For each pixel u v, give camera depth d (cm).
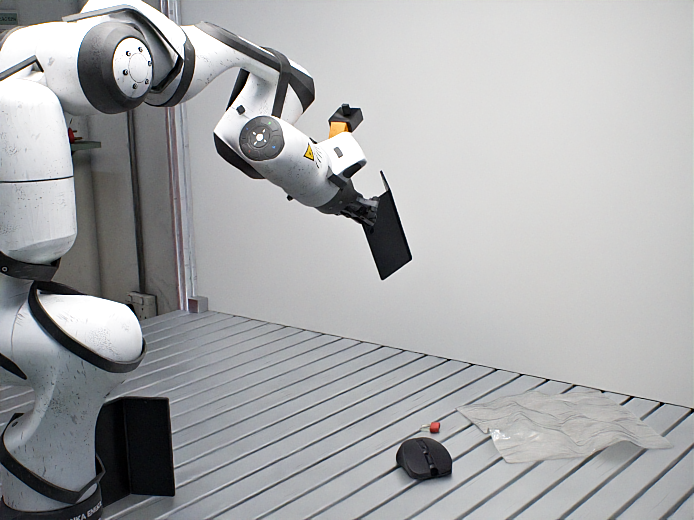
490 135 198.3
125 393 198.9
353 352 221.1
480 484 153.3
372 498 149.6
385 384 199.7
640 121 178.6
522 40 190.3
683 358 181.5
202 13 242.4
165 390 199.8
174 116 249.4
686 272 178.2
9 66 116.7
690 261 177.4
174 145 251.3
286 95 149.9
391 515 144.1
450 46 200.4
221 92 243.2
